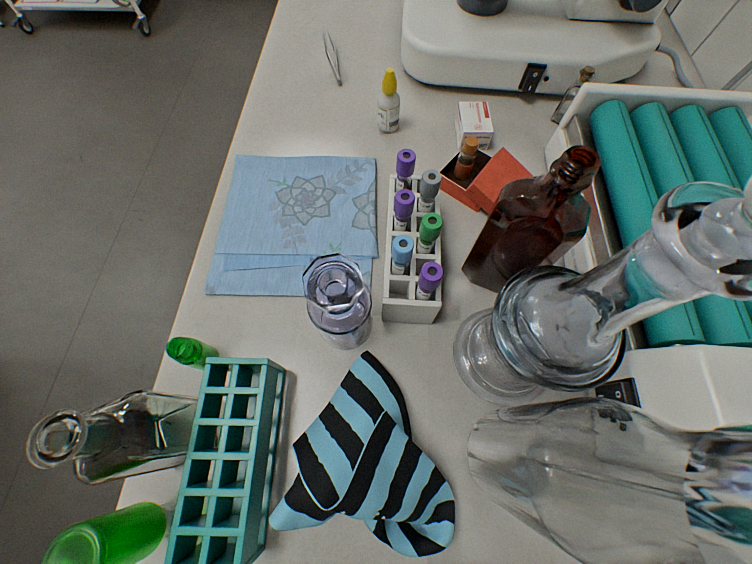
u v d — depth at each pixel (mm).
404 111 411
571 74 381
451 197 358
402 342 295
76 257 1347
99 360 1179
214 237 339
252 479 210
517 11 403
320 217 343
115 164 1544
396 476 206
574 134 315
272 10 2036
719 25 411
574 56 369
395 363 288
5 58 1869
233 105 1698
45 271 1322
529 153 383
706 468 82
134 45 1905
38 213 1435
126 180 1505
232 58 1850
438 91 425
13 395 1131
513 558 233
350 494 178
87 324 1233
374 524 204
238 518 218
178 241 1376
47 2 1849
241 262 323
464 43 378
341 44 465
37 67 1833
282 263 323
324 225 339
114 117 1669
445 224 344
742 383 186
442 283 318
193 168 1532
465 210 351
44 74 1808
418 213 290
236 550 195
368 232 334
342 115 408
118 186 1492
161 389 279
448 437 264
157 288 1291
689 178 259
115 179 1508
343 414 241
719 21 412
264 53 457
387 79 340
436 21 395
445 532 220
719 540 74
